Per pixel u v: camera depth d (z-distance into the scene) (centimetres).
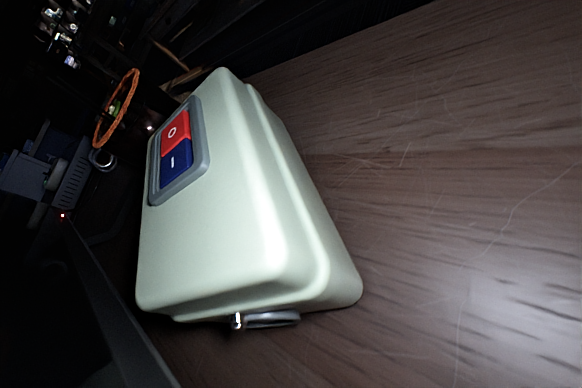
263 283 6.9
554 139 7.7
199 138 11.0
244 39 136.8
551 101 8.0
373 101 12.6
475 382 7.1
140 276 11.2
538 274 7.0
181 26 258.0
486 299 7.5
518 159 8.1
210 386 13.5
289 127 16.4
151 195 12.6
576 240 6.7
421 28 12.2
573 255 6.7
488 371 7.0
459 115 9.7
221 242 8.0
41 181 100.7
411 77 11.7
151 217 12.6
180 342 16.5
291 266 6.6
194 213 9.8
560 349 6.3
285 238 6.7
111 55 293.5
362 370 9.0
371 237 10.4
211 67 156.9
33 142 167.4
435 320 8.1
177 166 11.7
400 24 13.1
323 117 14.6
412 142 10.6
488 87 9.4
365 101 13.0
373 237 10.4
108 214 39.0
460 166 9.1
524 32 9.2
